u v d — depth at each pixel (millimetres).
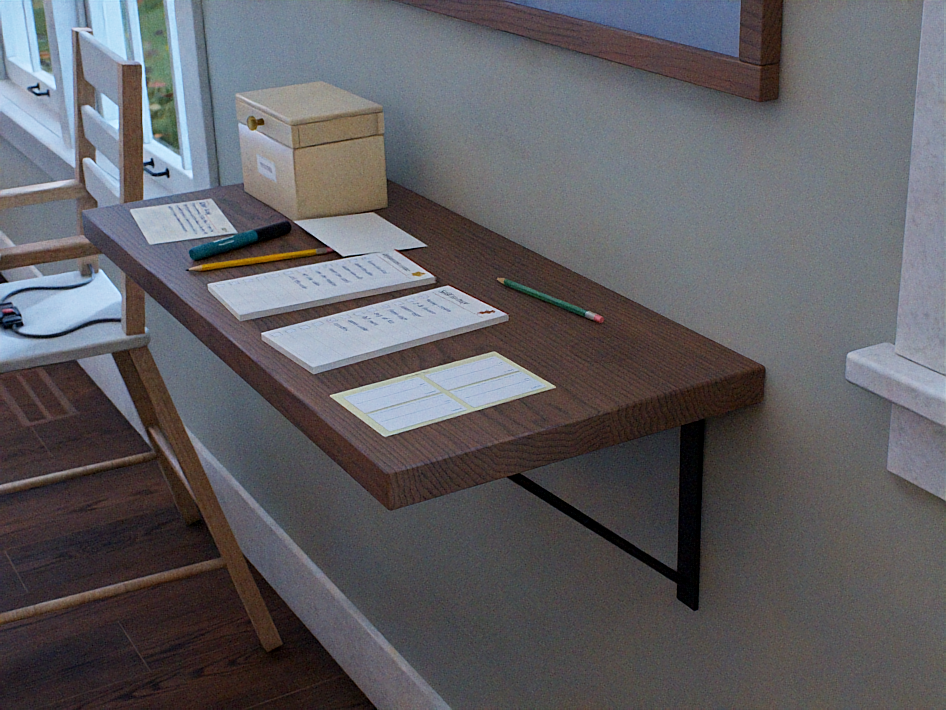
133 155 2219
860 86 1143
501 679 1958
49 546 2878
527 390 1280
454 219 1751
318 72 2053
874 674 1281
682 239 1390
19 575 2780
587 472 1641
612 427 1251
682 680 1560
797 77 1203
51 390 3588
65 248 2216
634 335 1394
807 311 1255
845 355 1225
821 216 1214
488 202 1706
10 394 3574
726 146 1302
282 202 1780
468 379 1306
